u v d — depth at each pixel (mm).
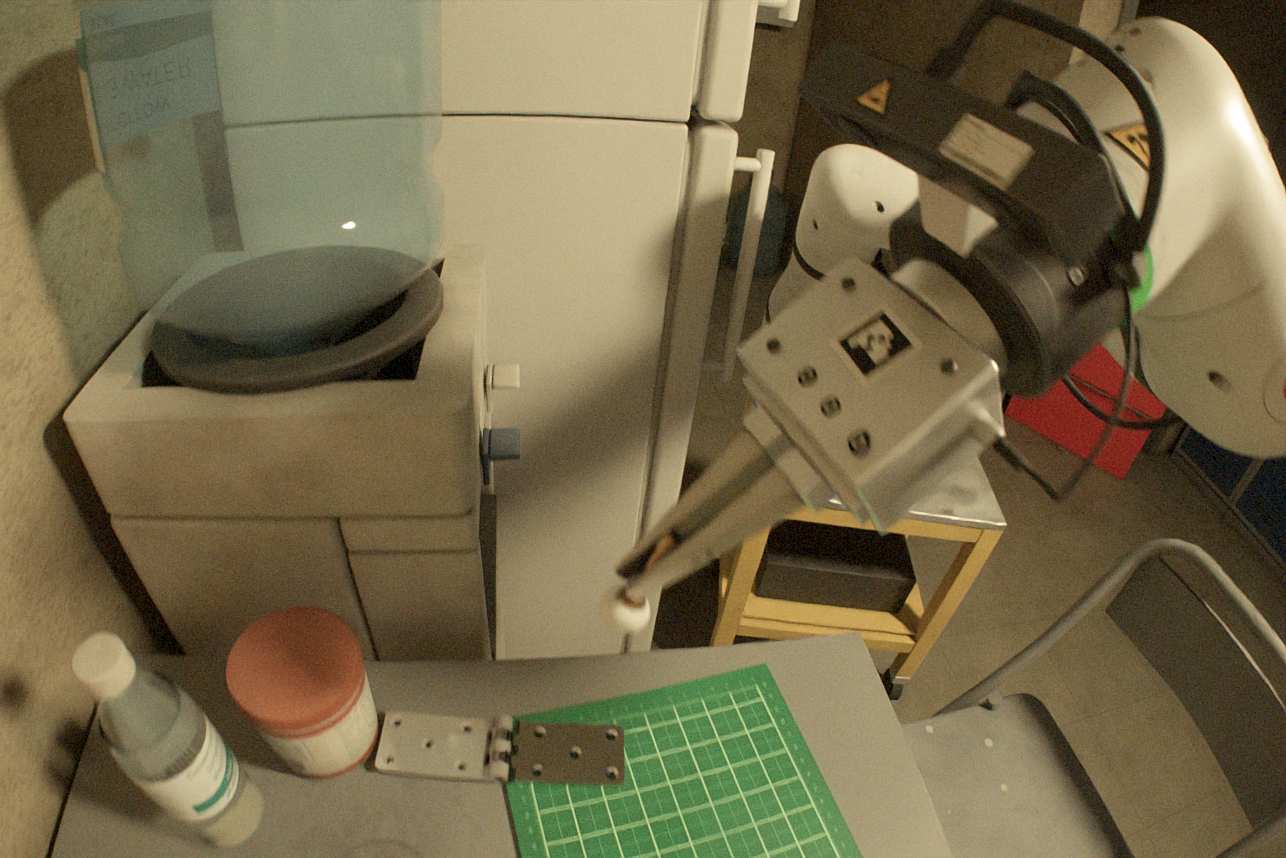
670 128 714
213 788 346
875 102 203
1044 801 711
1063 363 230
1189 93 196
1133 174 203
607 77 670
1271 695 514
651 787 467
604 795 459
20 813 332
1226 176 201
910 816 454
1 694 342
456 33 618
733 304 912
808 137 2830
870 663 574
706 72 683
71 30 391
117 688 282
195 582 510
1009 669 814
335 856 399
